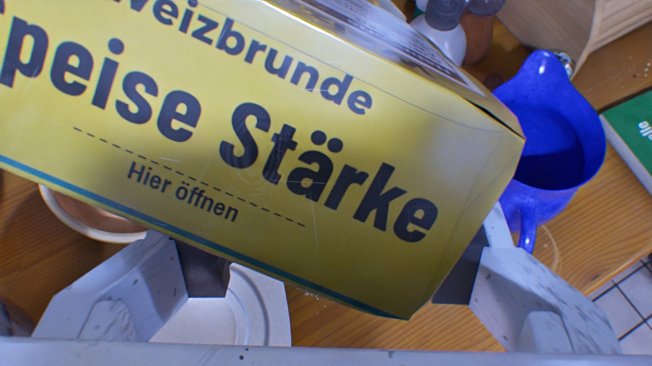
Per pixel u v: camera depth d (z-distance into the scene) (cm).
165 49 7.8
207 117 8.2
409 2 59.7
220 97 8.1
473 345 43.8
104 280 9.6
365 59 7.9
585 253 47.4
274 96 8.1
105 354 7.5
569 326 8.7
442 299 11.5
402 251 9.2
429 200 8.8
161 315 11.0
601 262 47.1
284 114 8.2
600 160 38.1
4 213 47.8
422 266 9.3
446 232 9.0
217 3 7.6
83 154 8.5
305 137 8.4
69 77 8.0
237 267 40.1
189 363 7.4
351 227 9.0
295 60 7.9
